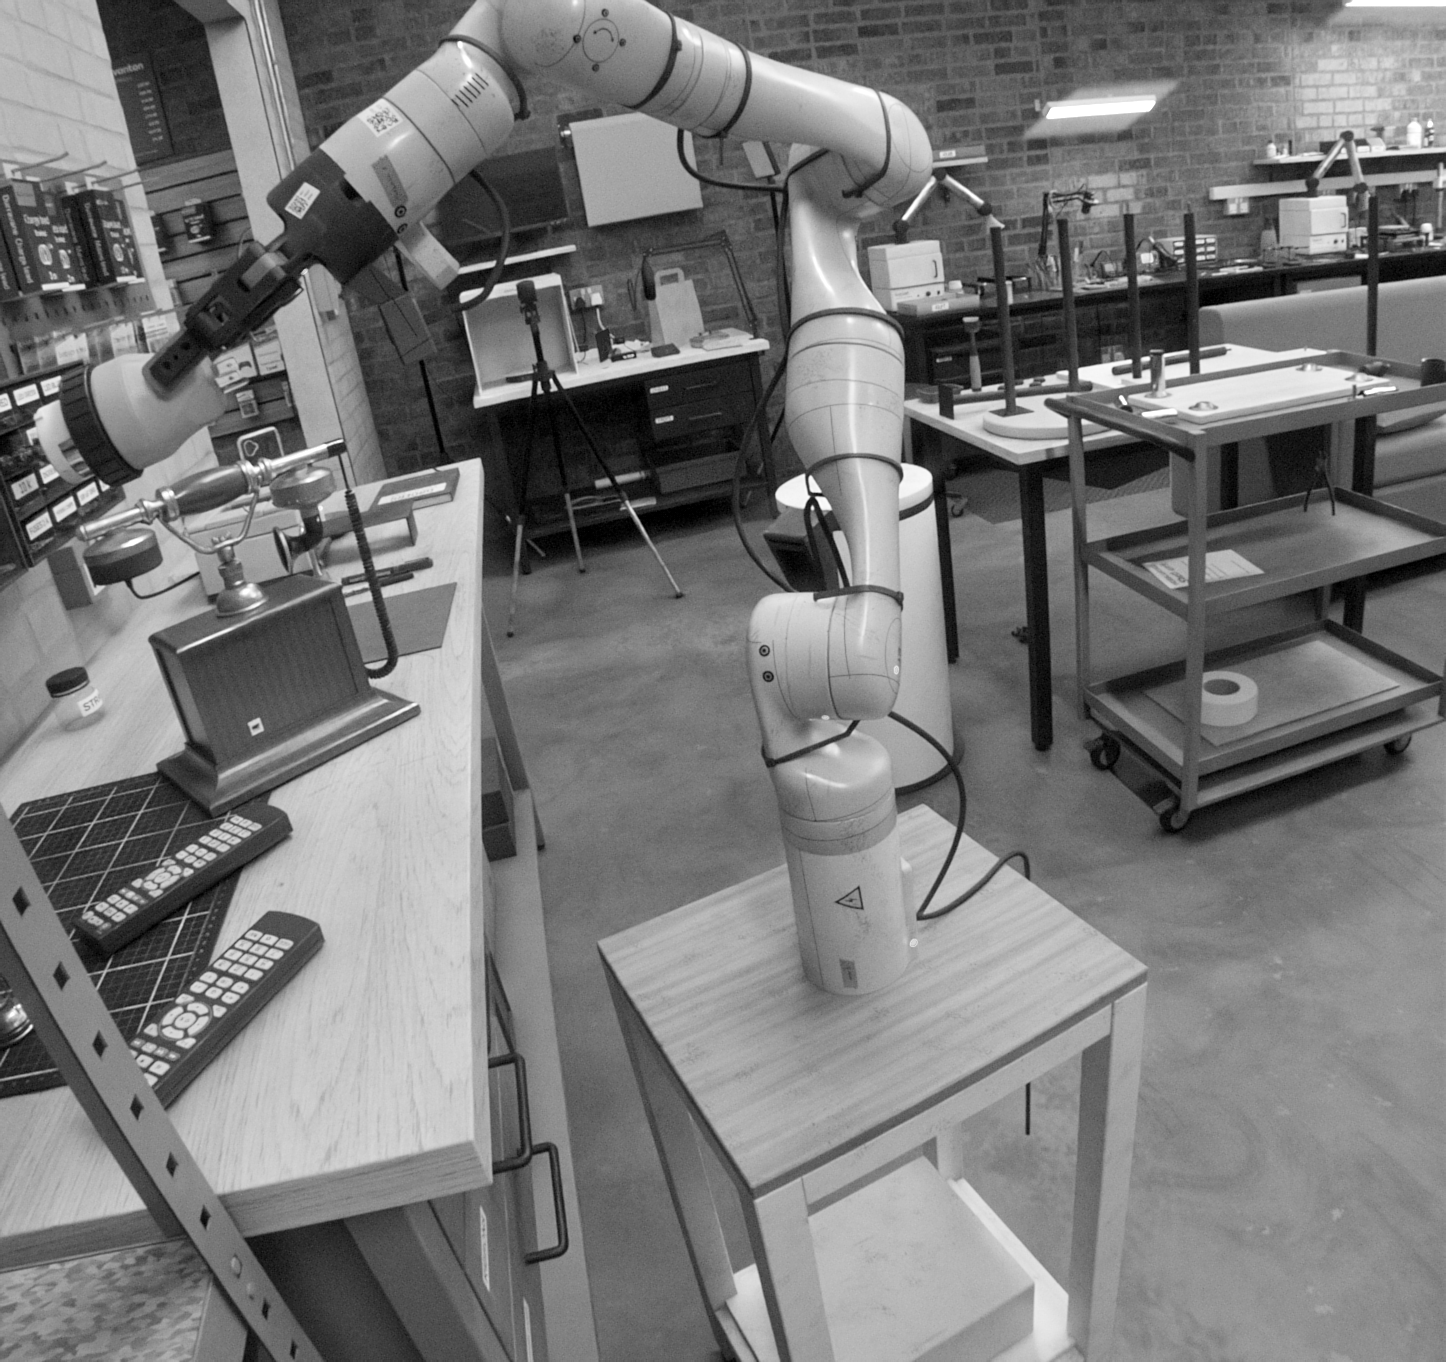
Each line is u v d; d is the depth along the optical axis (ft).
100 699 3.727
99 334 4.865
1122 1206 3.038
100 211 4.799
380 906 2.340
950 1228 3.582
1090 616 10.216
